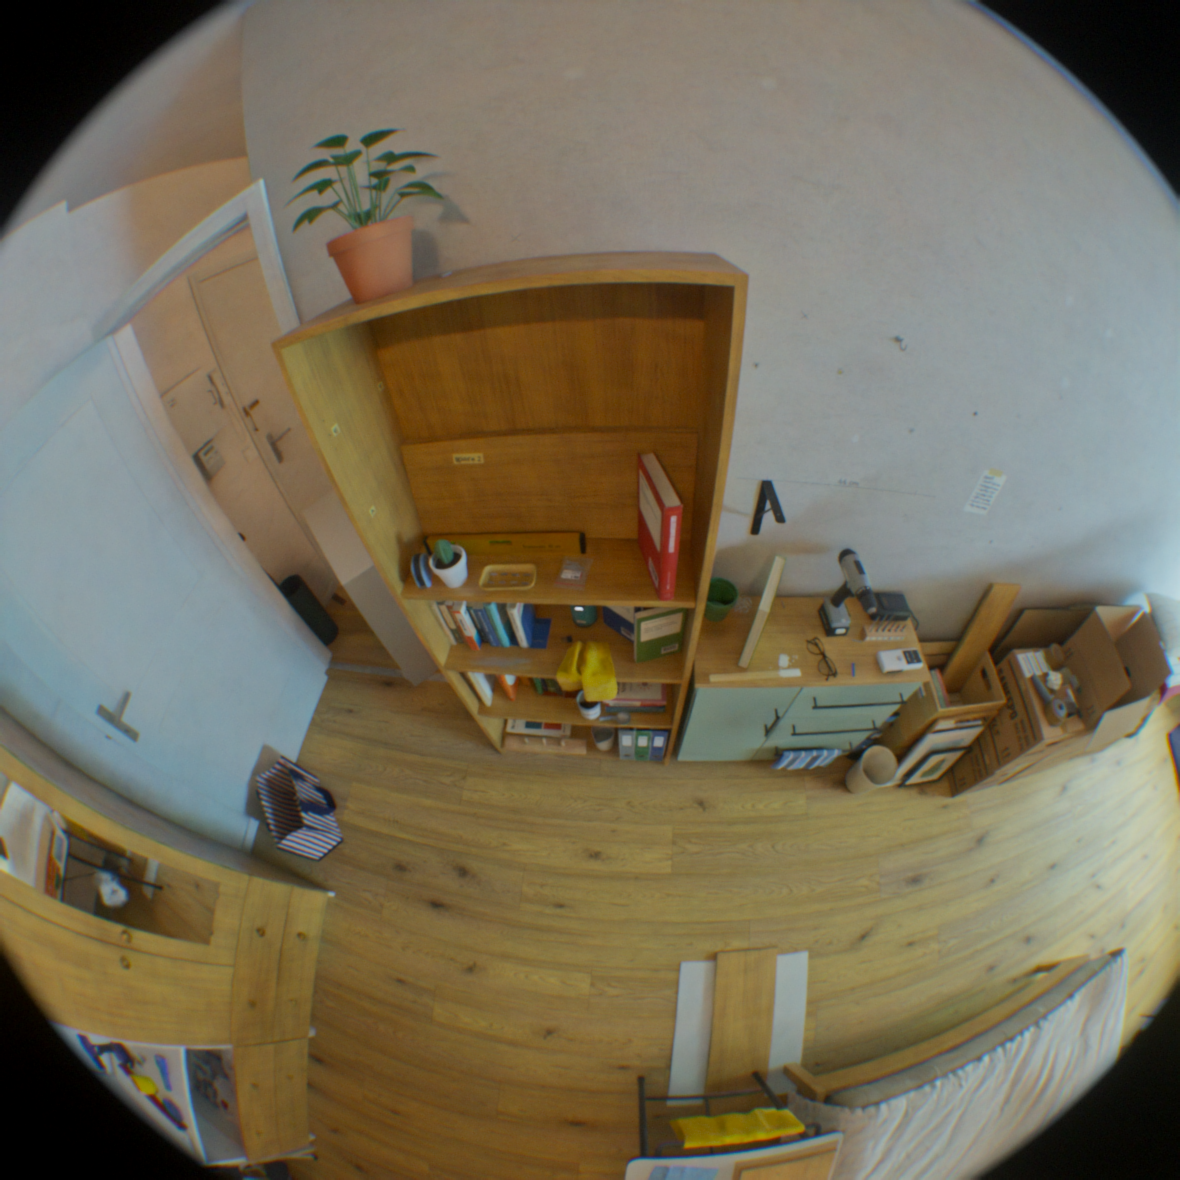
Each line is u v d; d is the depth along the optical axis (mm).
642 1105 637
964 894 1091
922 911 1107
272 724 1605
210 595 1274
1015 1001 493
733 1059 851
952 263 487
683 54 295
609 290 670
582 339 750
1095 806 1057
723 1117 442
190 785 1053
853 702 1158
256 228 494
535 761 1759
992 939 887
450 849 1503
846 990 970
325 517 1757
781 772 1640
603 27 256
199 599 1214
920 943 1013
